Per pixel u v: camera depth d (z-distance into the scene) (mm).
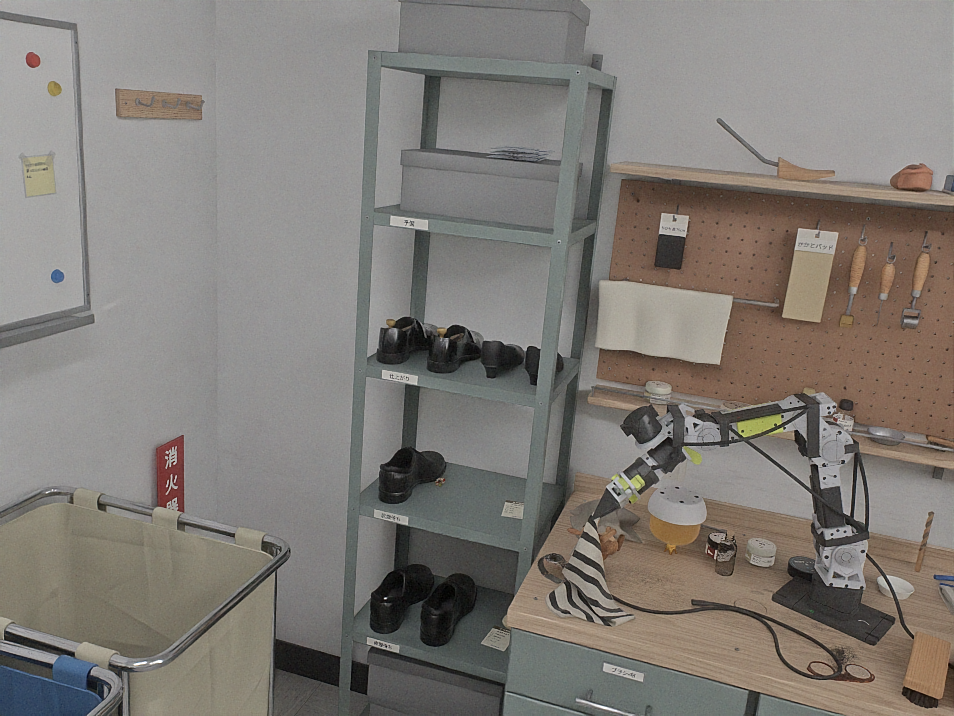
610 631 1647
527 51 1749
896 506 2046
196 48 2235
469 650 2137
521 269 2193
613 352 2146
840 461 1664
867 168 1894
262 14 2246
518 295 2212
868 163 1891
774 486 2124
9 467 1872
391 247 2290
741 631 1687
